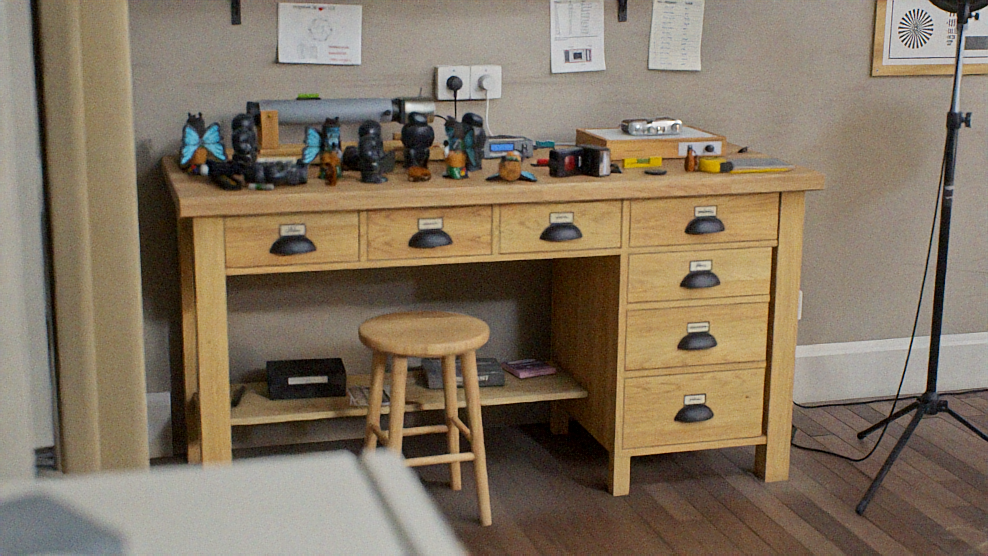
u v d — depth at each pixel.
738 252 3.483
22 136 2.750
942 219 3.503
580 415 3.746
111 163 2.746
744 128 4.026
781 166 3.540
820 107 4.074
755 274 3.509
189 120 3.319
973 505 3.508
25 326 2.832
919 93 4.149
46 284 3.190
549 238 3.323
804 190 3.448
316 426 3.886
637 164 3.512
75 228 2.762
